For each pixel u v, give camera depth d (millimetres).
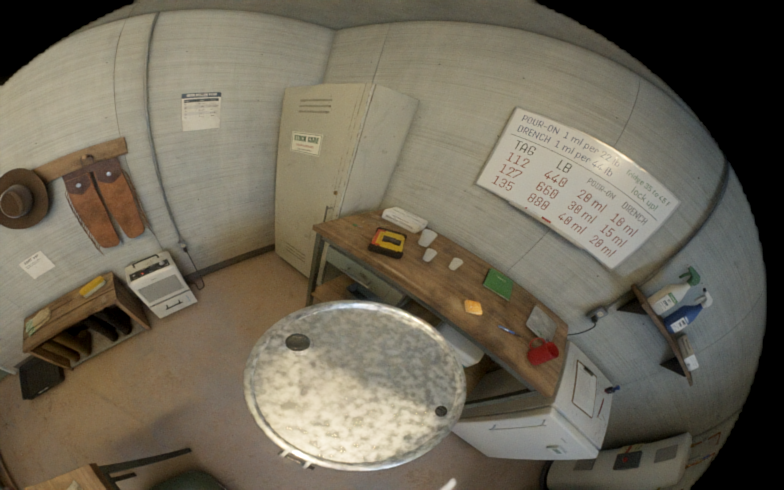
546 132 403
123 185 716
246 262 1970
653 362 402
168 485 599
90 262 925
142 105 436
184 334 1388
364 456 427
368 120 653
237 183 1274
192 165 952
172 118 609
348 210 1161
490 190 774
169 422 949
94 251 903
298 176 1135
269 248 2076
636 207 310
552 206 607
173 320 1443
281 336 642
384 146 850
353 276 969
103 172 577
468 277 893
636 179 244
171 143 744
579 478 495
